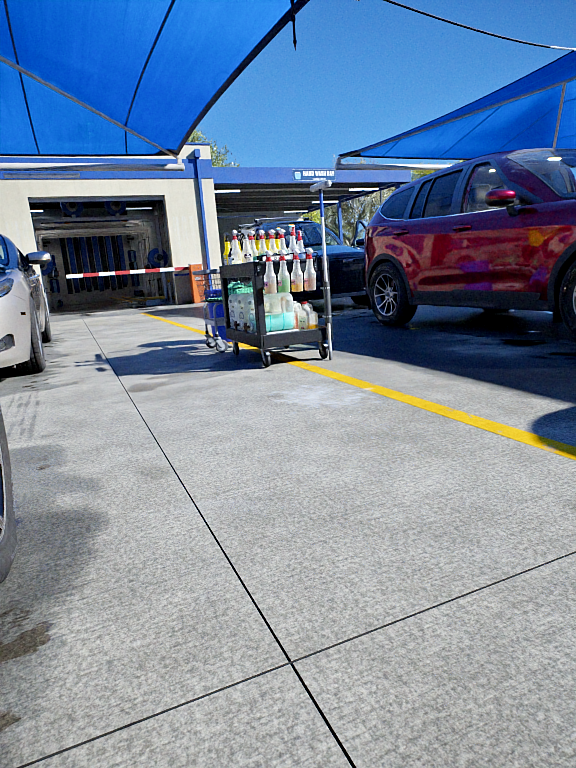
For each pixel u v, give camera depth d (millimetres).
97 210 21896
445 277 5091
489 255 4512
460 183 4898
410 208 5577
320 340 4110
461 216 4805
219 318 5319
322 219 3915
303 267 3954
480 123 10414
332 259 8356
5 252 5026
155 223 16203
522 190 4191
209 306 5682
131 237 20757
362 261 8603
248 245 4599
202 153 14378
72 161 13129
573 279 3790
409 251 5531
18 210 12852
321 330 4099
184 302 14826
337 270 8394
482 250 4576
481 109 9828
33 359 4427
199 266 14418
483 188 5131
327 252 8438
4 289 4034
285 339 3989
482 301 4721
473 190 5101
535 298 4163
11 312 3990
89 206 21072
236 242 4558
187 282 14770
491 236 4459
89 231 17050
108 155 9141
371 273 6898
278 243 4708
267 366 4004
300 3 4493
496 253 4437
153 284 18082
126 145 8968
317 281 8358
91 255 19135
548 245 3953
